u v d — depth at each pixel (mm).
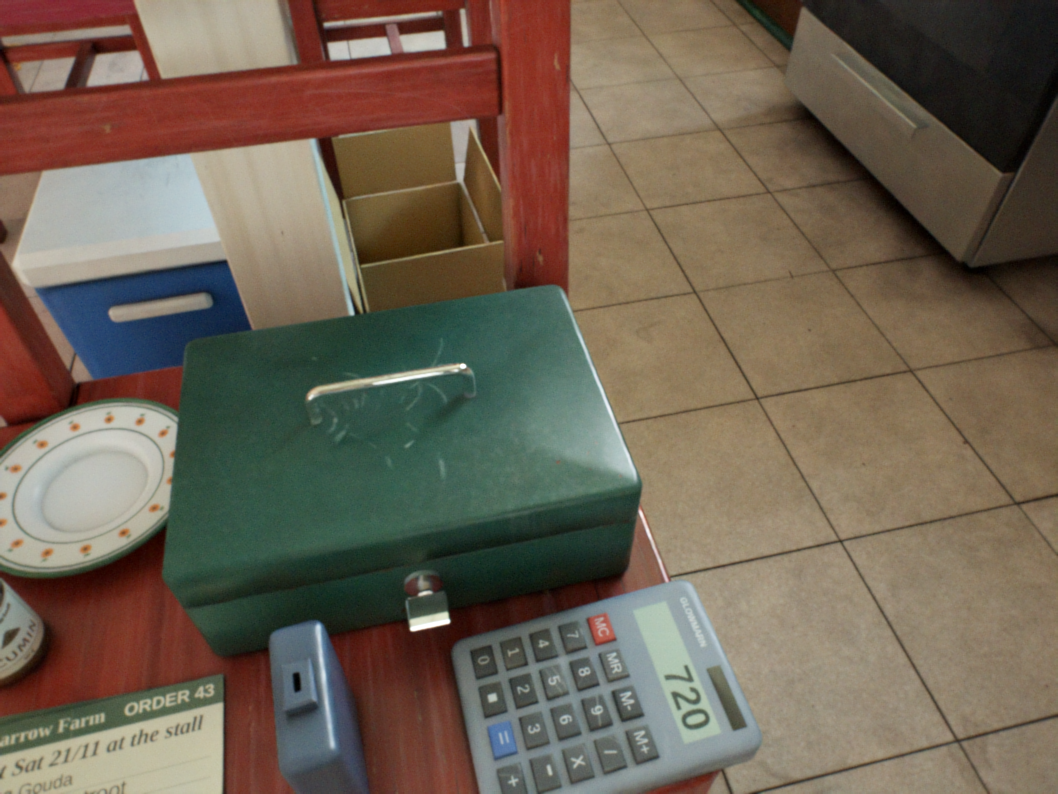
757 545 1012
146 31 641
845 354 1250
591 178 1609
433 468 424
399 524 400
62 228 923
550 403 455
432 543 406
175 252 920
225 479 420
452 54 481
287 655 349
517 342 491
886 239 1456
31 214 943
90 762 404
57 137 459
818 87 1629
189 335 1013
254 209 777
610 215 1519
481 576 441
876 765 828
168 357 1031
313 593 415
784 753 837
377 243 1353
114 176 999
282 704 335
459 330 499
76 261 898
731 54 1997
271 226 795
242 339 495
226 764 406
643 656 425
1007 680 888
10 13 661
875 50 1429
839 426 1147
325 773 326
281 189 768
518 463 425
